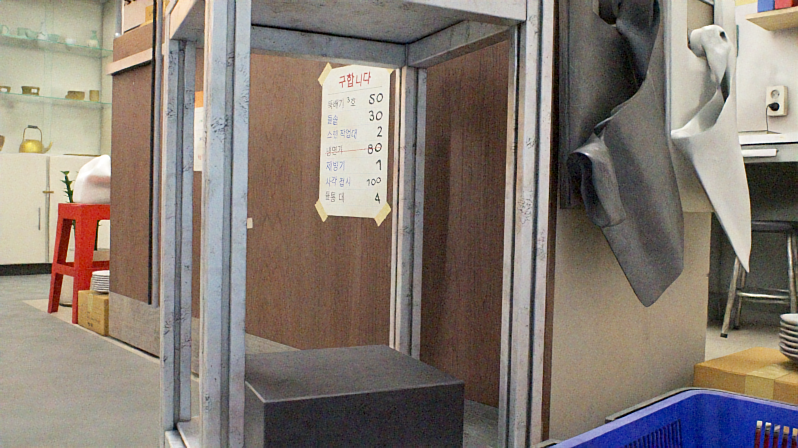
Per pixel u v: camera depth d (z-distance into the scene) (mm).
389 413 867
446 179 1190
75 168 4258
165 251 1011
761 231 2542
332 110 1424
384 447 866
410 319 1195
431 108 1216
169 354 1018
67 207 2733
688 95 1240
